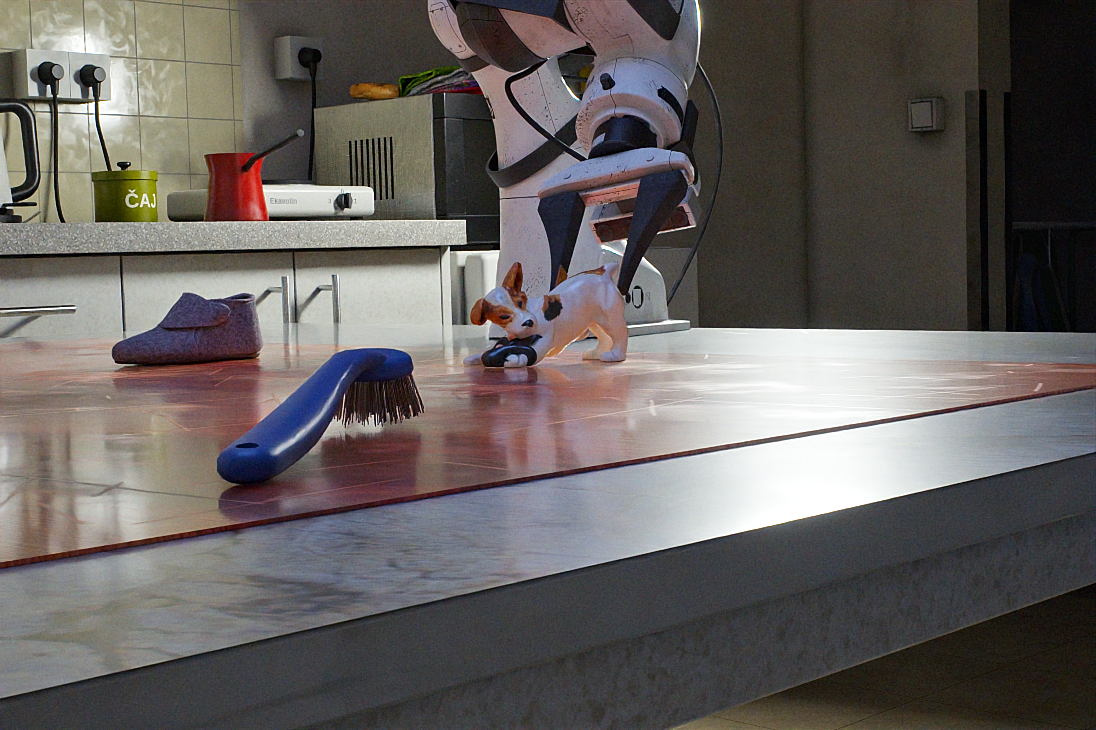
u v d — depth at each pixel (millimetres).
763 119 4261
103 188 2639
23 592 444
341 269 2608
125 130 2963
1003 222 4132
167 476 664
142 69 2984
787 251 4348
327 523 546
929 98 4081
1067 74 5362
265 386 1129
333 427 840
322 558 482
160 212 3018
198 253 2447
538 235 1693
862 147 4269
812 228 4393
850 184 4302
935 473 624
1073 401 886
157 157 3010
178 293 2402
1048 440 717
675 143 1409
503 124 1705
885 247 4242
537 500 584
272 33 3190
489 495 600
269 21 3184
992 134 4083
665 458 692
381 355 823
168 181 3028
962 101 4064
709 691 515
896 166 4204
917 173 4163
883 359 1224
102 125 2931
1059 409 847
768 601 536
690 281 3126
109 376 1276
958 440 726
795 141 4359
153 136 3003
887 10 4191
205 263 2433
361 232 2583
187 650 372
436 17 1668
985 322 4082
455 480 629
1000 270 4128
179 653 370
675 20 1412
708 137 4110
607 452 703
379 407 824
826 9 4316
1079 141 5430
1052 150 5308
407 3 3423
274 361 1408
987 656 3469
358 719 415
